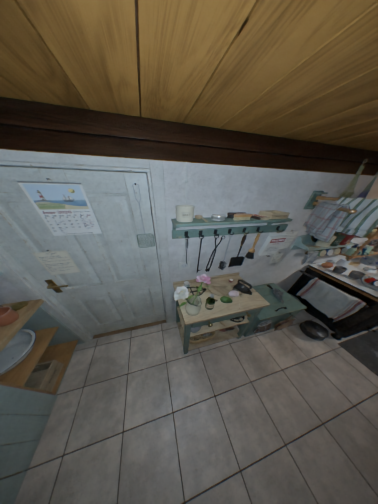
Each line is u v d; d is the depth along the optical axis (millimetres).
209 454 742
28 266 725
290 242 1119
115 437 785
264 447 766
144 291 1105
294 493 651
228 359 1157
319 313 1429
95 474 684
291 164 721
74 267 792
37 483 660
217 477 683
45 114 421
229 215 771
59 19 203
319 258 1436
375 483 678
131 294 1081
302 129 548
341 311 1176
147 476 682
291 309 1147
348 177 861
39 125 431
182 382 1014
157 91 350
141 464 711
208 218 746
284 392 976
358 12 187
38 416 735
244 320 1095
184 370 1080
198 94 358
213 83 319
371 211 631
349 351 1234
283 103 387
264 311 1122
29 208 573
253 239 993
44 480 667
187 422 841
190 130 532
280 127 535
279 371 1088
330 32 211
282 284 1606
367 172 888
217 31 213
